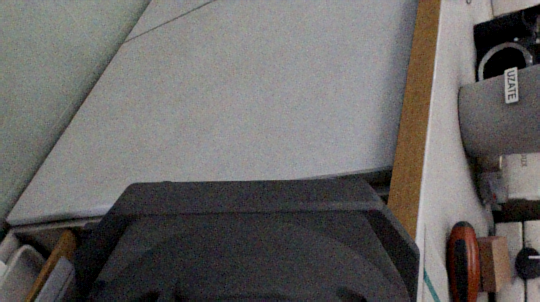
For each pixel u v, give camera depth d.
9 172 0.968
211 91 0.703
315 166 0.472
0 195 0.949
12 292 0.834
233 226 0.088
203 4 0.966
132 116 0.815
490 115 0.482
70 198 0.752
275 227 0.089
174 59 0.868
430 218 0.375
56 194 0.793
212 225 0.090
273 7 0.763
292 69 0.611
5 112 0.974
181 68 0.823
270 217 0.146
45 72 1.057
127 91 0.904
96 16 1.188
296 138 0.517
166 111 0.749
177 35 0.939
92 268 0.151
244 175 0.529
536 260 0.514
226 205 0.150
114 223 0.148
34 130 1.022
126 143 0.760
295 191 0.160
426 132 0.399
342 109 0.503
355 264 0.086
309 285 0.068
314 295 0.068
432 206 0.384
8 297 0.827
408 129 0.412
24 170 0.994
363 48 0.550
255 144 0.554
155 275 0.078
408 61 0.490
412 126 0.412
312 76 0.574
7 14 0.998
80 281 0.152
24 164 0.996
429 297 0.349
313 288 0.068
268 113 0.579
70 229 0.744
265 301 0.065
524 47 0.593
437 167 0.409
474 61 0.625
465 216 0.482
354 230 0.137
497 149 0.494
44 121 1.043
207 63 0.774
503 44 0.609
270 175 0.503
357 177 0.440
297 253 0.080
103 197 0.690
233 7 0.861
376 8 0.587
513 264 0.540
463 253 0.390
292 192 0.159
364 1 0.614
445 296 0.385
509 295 0.522
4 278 0.787
